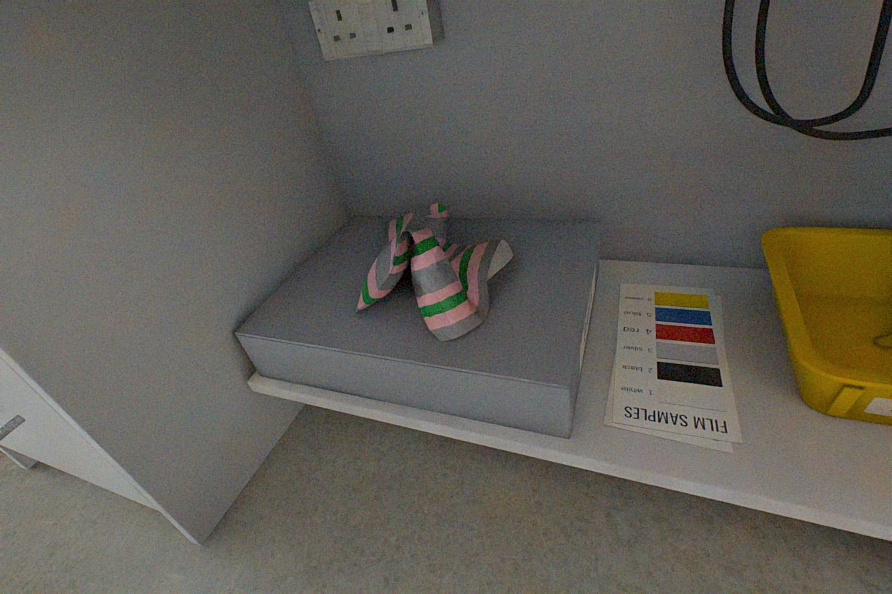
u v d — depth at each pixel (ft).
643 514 1.555
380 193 2.256
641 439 1.283
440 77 1.800
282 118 1.932
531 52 1.626
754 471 1.159
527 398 1.275
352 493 1.807
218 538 1.752
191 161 1.560
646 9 1.432
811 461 1.154
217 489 1.785
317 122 2.140
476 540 1.581
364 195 2.301
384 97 1.939
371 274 1.575
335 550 1.638
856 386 1.115
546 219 2.006
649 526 1.521
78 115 1.238
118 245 1.363
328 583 1.552
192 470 1.672
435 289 1.385
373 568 1.566
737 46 1.405
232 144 1.709
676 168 1.682
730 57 1.321
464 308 1.421
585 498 1.633
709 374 1.400
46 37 1.158
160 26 1.422
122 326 1.395
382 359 1.413
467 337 1.404
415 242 1.368
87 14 1.237
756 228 1.706
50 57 1.169
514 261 1.695
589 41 1.541
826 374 1.092
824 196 1.562
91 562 1.763
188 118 1.536
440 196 2.137
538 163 1.865
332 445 2.011
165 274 1.509
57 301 1.231
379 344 1.449
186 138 1.536
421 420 1.471
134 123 1.375
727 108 1.511
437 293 1.386
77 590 1.683
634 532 1.514
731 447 1.214
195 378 1.649
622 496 1.616
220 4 1.611
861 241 1.488
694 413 1.305
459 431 1.423
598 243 1.771
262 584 1.587
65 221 1.232
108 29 1.288
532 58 1.637
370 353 1.422
